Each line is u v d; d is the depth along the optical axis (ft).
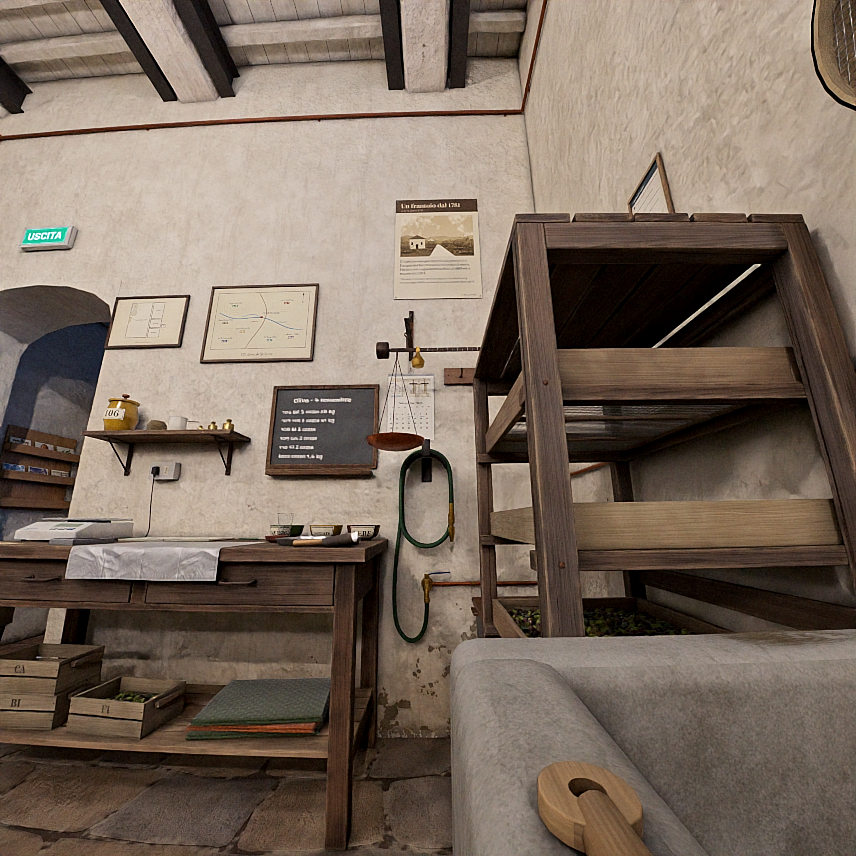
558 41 5.706
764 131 2.182
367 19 7.596
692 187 2.842
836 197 1.791
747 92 2.286
